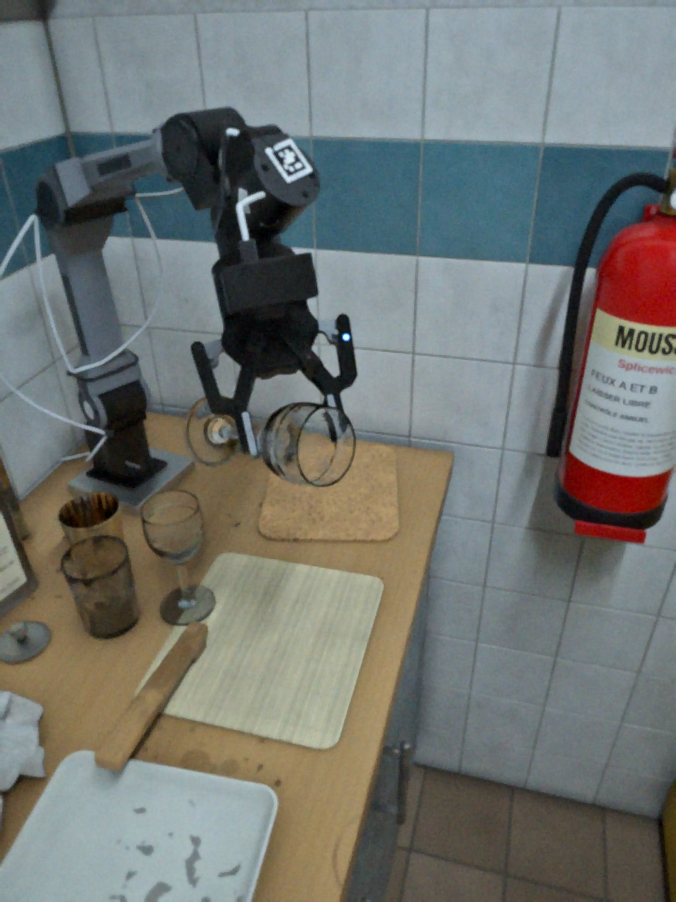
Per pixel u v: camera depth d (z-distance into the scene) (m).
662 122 0.793
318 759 0.653
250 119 0.918
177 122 0.564
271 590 0.839
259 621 0.797
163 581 0.860
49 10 0.911
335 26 0.831
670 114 0.787
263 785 0.610
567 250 0.899
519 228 0.901
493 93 0.824
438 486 1.017
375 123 0.879
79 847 0.584
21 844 0.573
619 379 0.805
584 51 0.776
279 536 0.922
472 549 1.214
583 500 0.914
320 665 0.743
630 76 0.777
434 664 1.404
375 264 0.981
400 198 0.921
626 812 1.501
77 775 0.636
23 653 0.758
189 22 0.872
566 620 1.245
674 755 1.361
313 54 0.854
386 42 0.825
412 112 0.860
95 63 0.932
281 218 0.544
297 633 0.781
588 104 0.804
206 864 0.571
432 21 0.801
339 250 0.985
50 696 0.718
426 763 1.598
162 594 0.841
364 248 0.972
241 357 0.569
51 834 0.594
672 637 1.200
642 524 0.907
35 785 0.635
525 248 0.913
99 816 0.607
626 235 0.767
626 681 1.287
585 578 1.182
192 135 0.557
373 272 0.988
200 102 0.923
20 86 0.894
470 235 0.923
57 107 0.968
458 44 0.806
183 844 0.585
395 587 0.844
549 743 1.442
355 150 0.903
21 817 0.609
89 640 0.782
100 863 0.573
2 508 0.776
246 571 0.868
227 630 0.787
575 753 1.437
